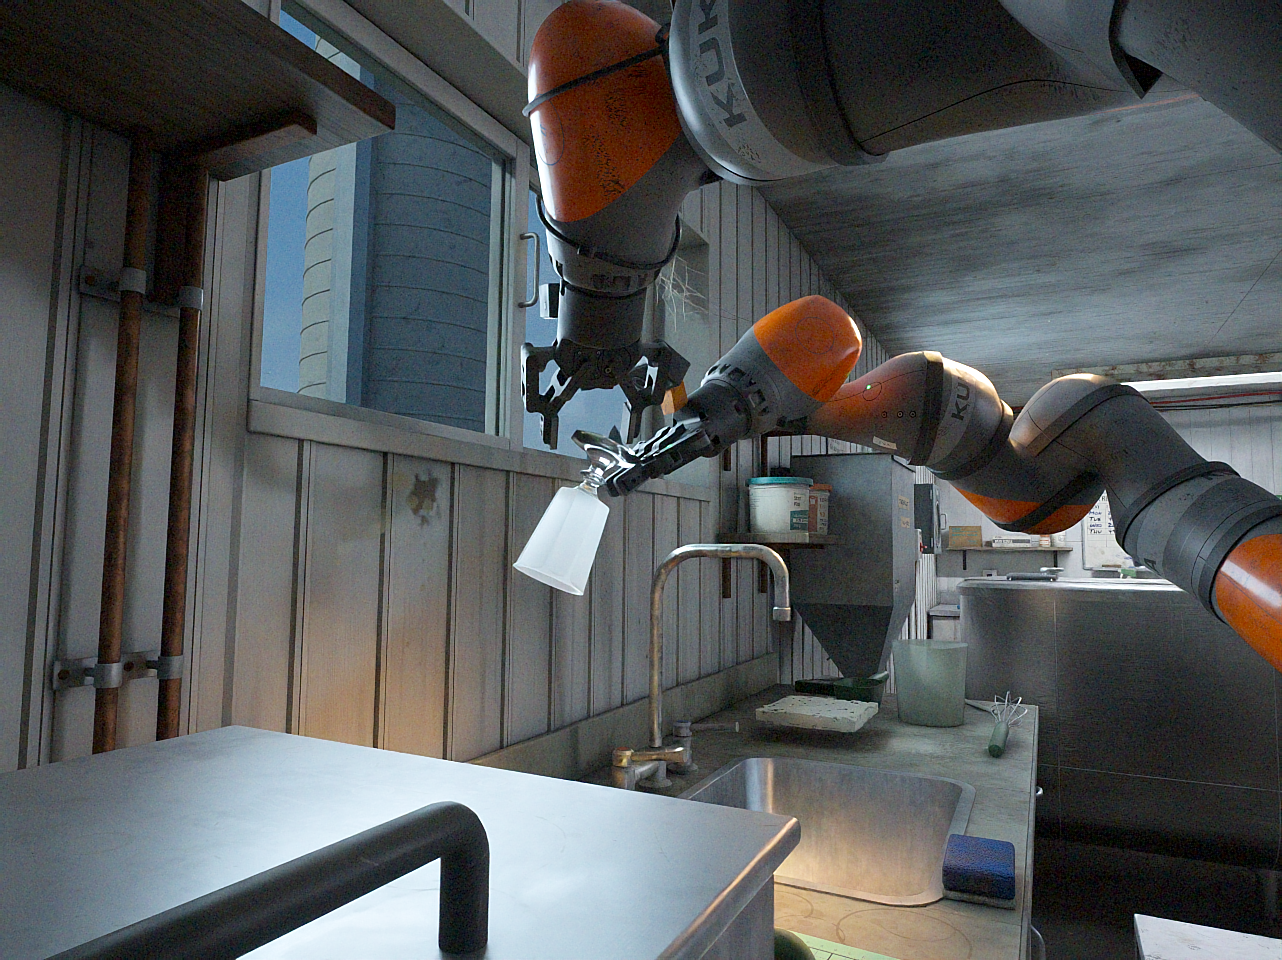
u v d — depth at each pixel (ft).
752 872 0.936
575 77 1.793
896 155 6.620
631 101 1.810
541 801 1.174
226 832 1.029
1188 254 8.718
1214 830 8.522
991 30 1.195
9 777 1.251
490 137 4.313
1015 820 3.565
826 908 2.671
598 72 1.739
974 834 3.385
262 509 2.594
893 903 2.694
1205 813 8.533
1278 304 10.398
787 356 3.025
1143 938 2.986
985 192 7.282
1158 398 16.759
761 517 6.106
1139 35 0.784
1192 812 8.587
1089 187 7.154
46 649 2.004
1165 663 8.786
